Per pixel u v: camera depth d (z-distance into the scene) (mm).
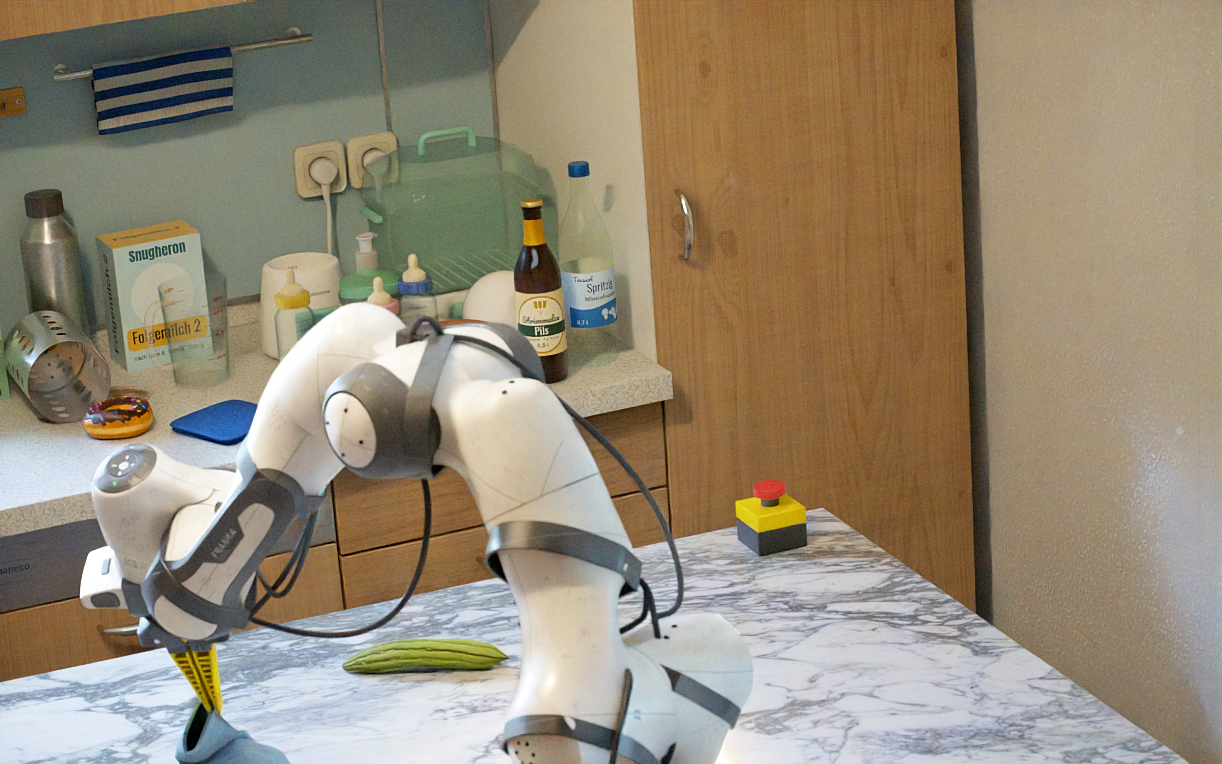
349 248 4746
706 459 4438
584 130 4464
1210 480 4096
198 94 4522
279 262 4543
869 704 3441
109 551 3148
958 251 4515
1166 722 4323
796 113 4345
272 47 4607
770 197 4365
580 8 4388
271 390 2851
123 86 4474
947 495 4624
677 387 4387
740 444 4454
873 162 4417
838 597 3742
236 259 4676
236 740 3361
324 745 3437
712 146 4306
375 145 4700
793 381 4462
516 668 3606
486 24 4734
